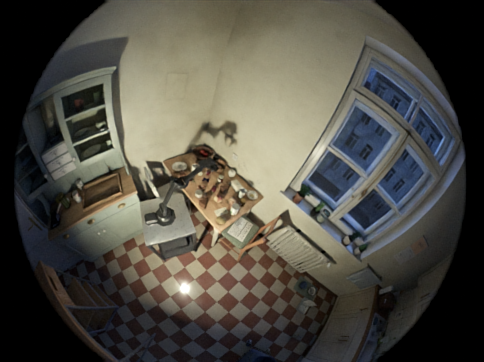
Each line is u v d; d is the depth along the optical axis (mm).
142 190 1611
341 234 1163
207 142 1985
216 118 1651
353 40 346
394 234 663
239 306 1174
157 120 1198
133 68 625
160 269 1247
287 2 380
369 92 580
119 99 725
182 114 1392
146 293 953
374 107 588
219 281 1373
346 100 729
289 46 702
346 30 320
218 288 1301
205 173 1632
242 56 1012
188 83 1150
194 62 995
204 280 1333
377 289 701
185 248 1442
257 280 1487
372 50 334
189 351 558
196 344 663
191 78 1127
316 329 920
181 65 932
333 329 724
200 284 1280
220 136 1738
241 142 1540
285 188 1380
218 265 1530
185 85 1145
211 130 1813
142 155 1316
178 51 787
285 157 1243
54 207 428
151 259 1291
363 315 560
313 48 598
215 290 1272
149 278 1107
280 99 1023
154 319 747
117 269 982
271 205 1610
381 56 308
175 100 1195
